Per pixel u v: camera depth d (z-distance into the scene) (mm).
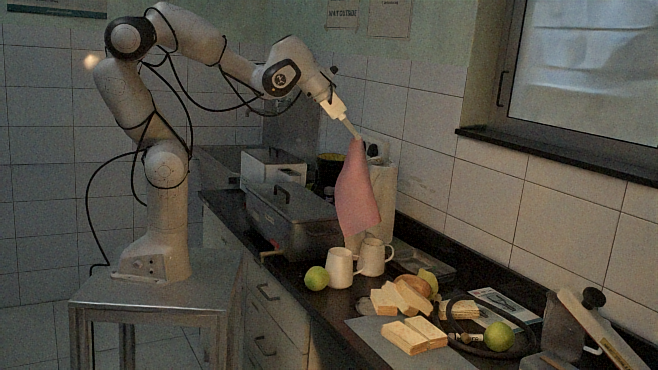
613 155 1418
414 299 1368
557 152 1449
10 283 2833
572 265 1405
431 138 1883
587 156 1428
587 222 1360
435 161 1870
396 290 1387
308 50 1463
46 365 2407
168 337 2723
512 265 1586
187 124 3074
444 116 1818
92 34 2714
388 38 2074
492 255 1655
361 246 1609
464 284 1610
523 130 1684
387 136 2117
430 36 1863
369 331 1291
